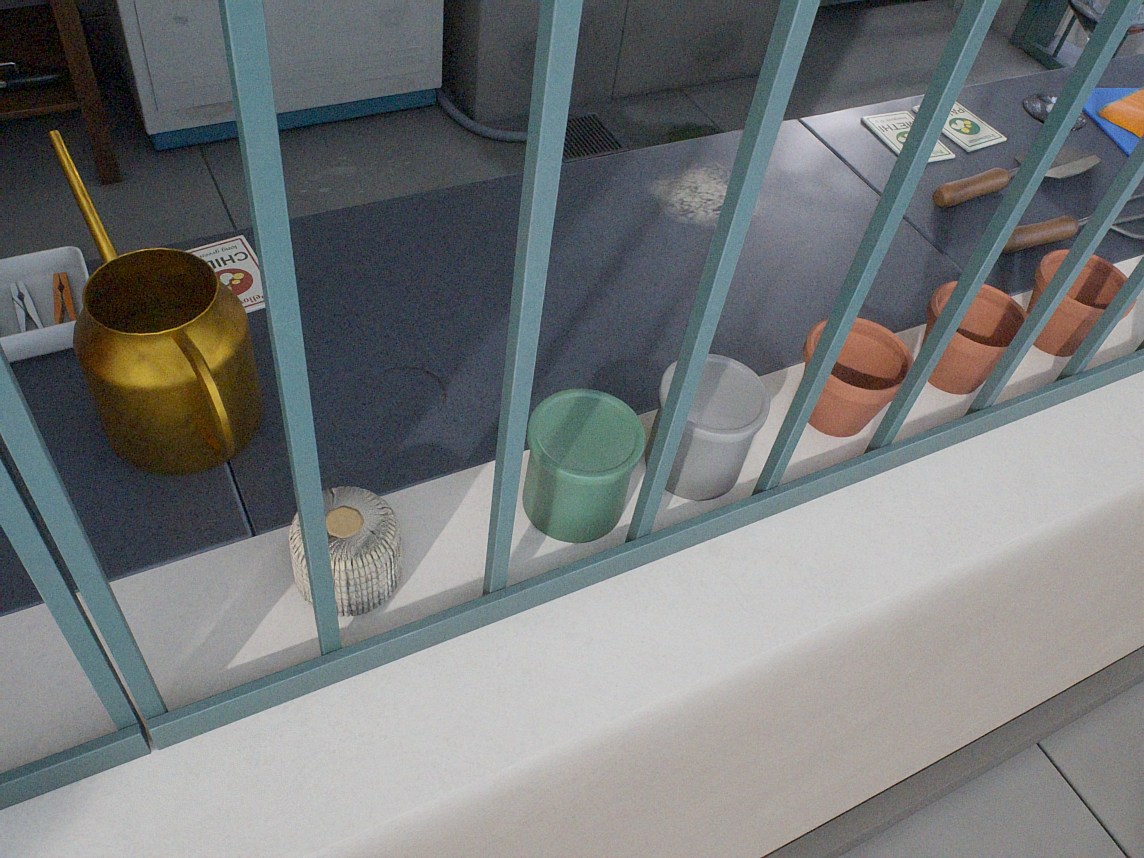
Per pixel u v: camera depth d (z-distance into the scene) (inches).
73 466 28.52
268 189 13.82
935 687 43.61
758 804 44.47
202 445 28.05
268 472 29.20
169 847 22.05
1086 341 33.63
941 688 44.51
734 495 30.68
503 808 26.64
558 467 26.29
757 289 37.41
